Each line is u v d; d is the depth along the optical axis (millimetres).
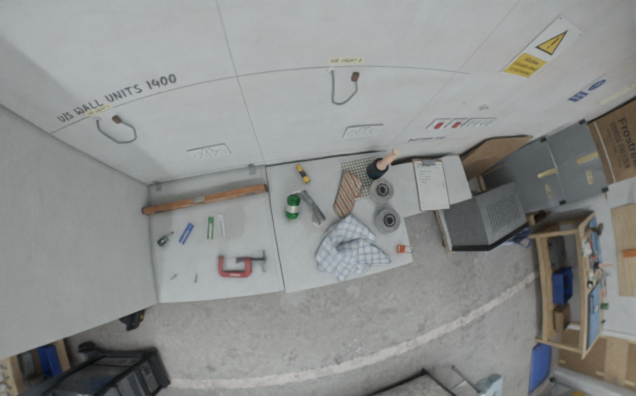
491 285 1846
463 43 416
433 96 655
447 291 1786
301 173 978
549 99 719
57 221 354
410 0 306
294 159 1007
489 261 1910
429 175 1244
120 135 492
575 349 1103
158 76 361
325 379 1480
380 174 956
